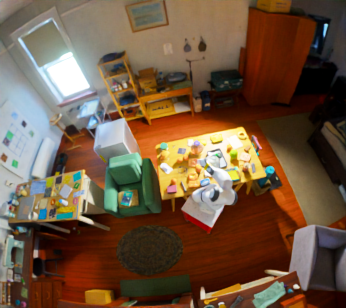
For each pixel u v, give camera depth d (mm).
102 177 2887
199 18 2251
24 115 2354
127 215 2217
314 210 1985
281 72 2624
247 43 2600
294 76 2627
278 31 1960
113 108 3557
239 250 1932
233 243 1999
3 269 1285
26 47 1959
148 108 3485
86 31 2108
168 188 1757
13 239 1443
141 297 1739
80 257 2108
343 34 2171
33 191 1885
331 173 2120
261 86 2881
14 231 1583
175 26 2334
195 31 2442
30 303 1128
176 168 1928
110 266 2012
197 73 3167
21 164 2152
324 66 2670
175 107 3374
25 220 1643
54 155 3124
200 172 1855
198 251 2015
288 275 1096
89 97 3186
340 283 989
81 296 1757
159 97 2905
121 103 3153
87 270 1989
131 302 1594
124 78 3009
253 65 2679
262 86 2883
